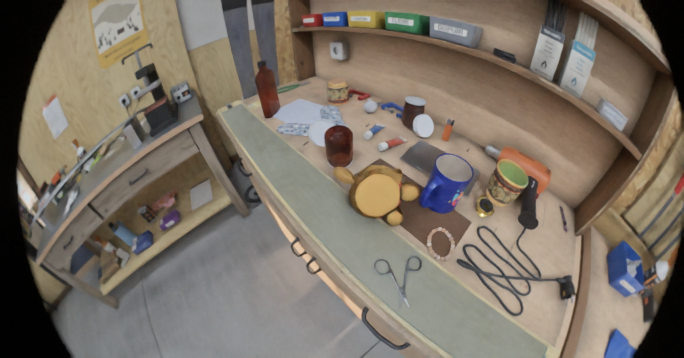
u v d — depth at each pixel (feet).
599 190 0.810
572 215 1.119
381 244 1.068
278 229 4.417
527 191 1.207
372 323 1.979
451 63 1.631
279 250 4.033
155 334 1.992
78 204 1.086
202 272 3.434
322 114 2.243
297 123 2.113
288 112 2.339
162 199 3.817
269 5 2.035
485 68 1.400
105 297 1.663
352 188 1.078
